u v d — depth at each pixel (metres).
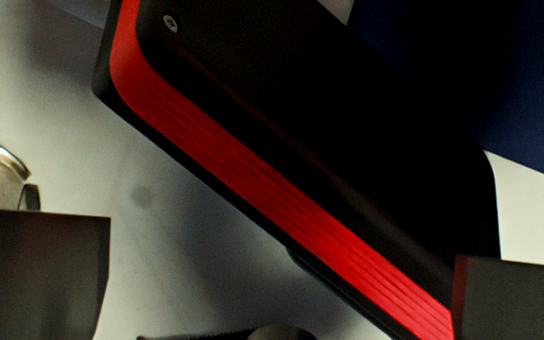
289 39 0.303
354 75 0.317
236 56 0.283
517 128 0.344
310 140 0.287
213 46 0.279
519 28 0.326
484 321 0.214
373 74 0.323
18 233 0.181
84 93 0.346
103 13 0.330
